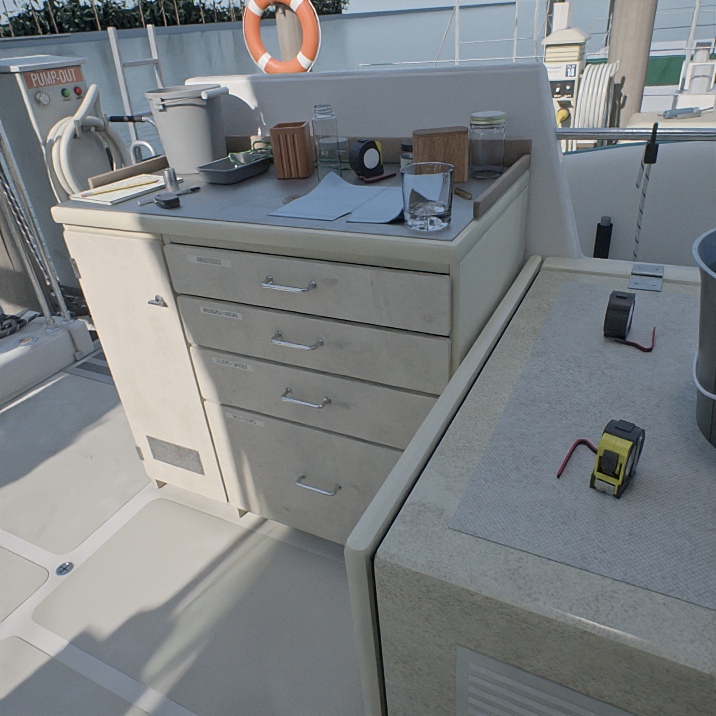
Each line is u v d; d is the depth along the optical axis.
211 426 1.414
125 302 1.329
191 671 1.225
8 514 1.681
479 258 1.013
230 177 1.310
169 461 1.576
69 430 2.022
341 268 1.007
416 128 1.341
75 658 1.273
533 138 1.238
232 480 1.488
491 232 1.055
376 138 1.371
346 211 1.059
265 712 1.140
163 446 1.551
